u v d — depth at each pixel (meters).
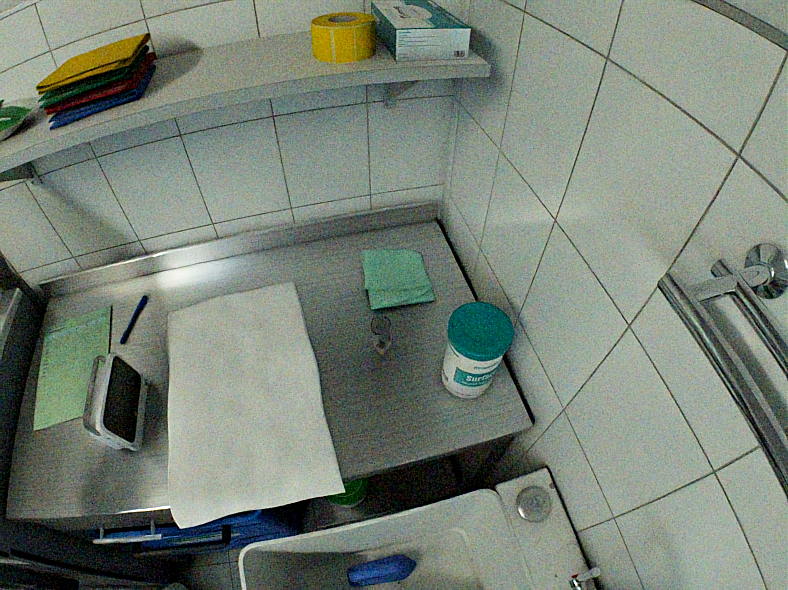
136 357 0.815
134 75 0.490
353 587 0.830
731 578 0.307
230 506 0.633
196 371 0.797
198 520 0.621
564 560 0.616
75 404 0.725
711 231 0.320
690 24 0.273
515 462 0.914
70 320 0.864
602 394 0.543
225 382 0.785
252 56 0.581
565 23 0.439
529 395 0.786
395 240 1.055
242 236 0.975
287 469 0.680
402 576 0.822
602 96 0.420
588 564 0.622
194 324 0.872
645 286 0.426
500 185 0.738
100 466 0.653
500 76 0.636
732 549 0.311
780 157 0.232
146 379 0.759
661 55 0.319
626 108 0.389
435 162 0.989
